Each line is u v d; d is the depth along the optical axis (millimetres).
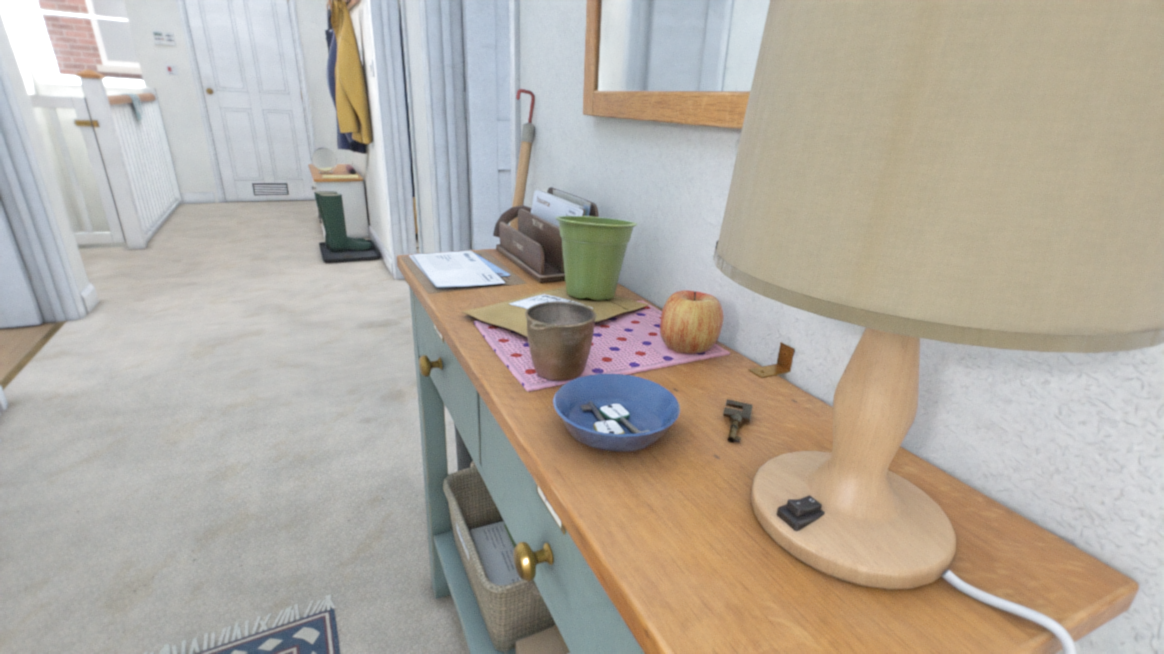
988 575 386
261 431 1947
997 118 229
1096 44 215
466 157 2225
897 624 345
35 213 2585
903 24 239
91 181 5864
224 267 3669
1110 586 383
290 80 5550
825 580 374
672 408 525
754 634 334
